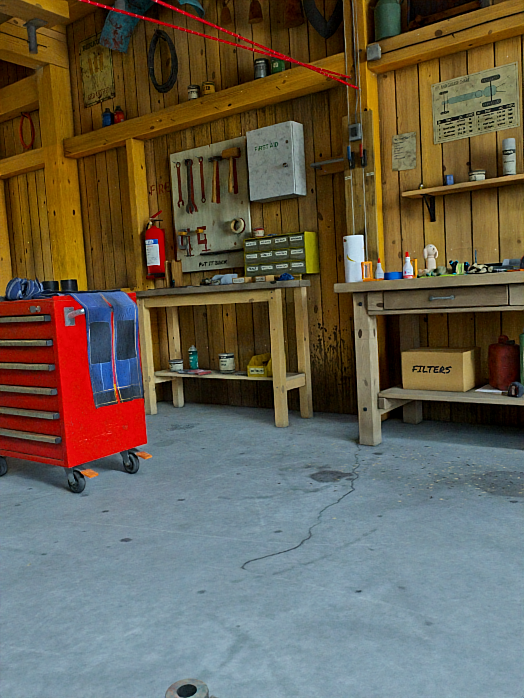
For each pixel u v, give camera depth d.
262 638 1.499
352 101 3.701
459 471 2.724
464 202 3.516
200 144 4.603
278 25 4.103
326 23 3.815
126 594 1.766
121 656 1.459
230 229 4.470
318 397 4.230
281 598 1.689
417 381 3.272
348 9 3.654
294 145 3.991
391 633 1.487
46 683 1.372
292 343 4.308
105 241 5.333
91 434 2.748
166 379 4.636
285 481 2.730
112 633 1.562
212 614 1.626
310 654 1.421
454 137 3.508
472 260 3.526
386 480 2.659
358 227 3.742
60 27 5.289
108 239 5.308
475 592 1.659
